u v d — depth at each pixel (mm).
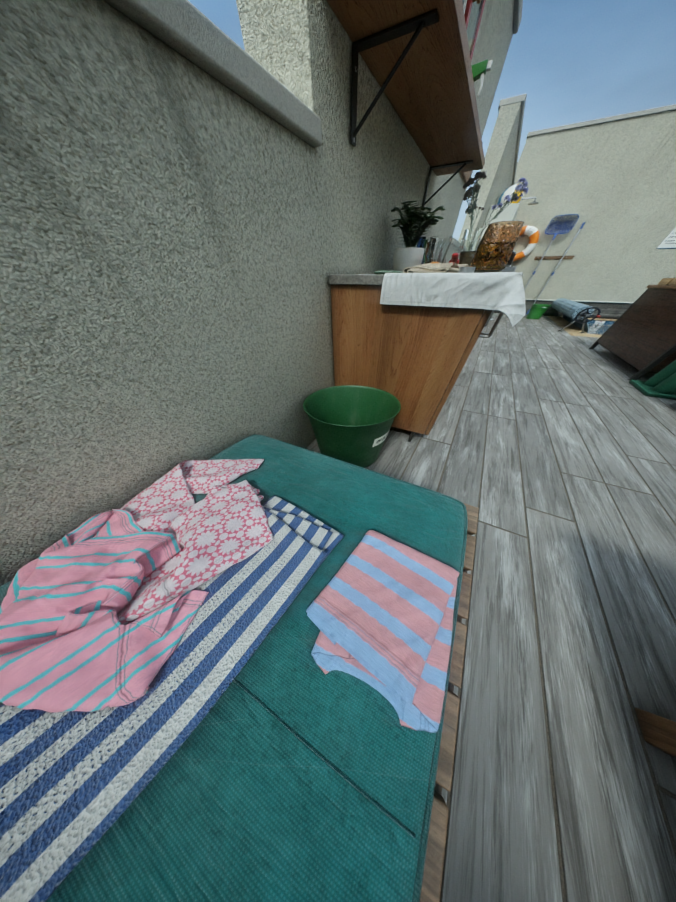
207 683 216
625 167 3325
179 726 195
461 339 649
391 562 320
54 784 174
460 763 365
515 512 759
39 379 285
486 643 486
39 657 214
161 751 185
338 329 795
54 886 144
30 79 207
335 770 189
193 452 529
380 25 407
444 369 739
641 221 3598
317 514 394
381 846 164
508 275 498
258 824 169
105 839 165
